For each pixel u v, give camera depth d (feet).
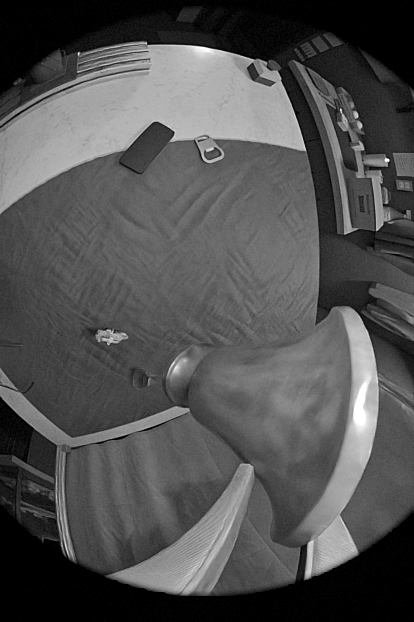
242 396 0.173
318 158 1.623
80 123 0.481
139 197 0.846
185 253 1.081
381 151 1.330
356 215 1.740
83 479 0.851
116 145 0.660
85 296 0.899
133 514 0.634
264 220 1.228
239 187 1.059
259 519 0.562
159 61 0.398
